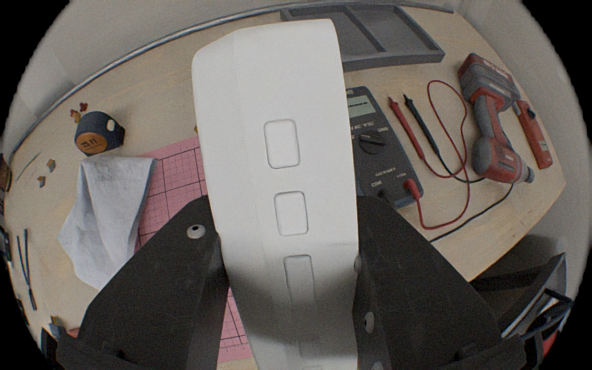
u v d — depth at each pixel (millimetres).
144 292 59
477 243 330
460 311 55
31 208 317
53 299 270
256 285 83
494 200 353
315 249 79
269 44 64
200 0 404
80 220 282
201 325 58
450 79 430
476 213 345
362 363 65
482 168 330
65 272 290
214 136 72
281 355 91
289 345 89
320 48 64
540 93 414
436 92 414
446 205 347
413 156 369
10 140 323
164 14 396
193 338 51
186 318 55
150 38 437
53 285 278
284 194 73
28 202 320
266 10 454
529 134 389
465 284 63
